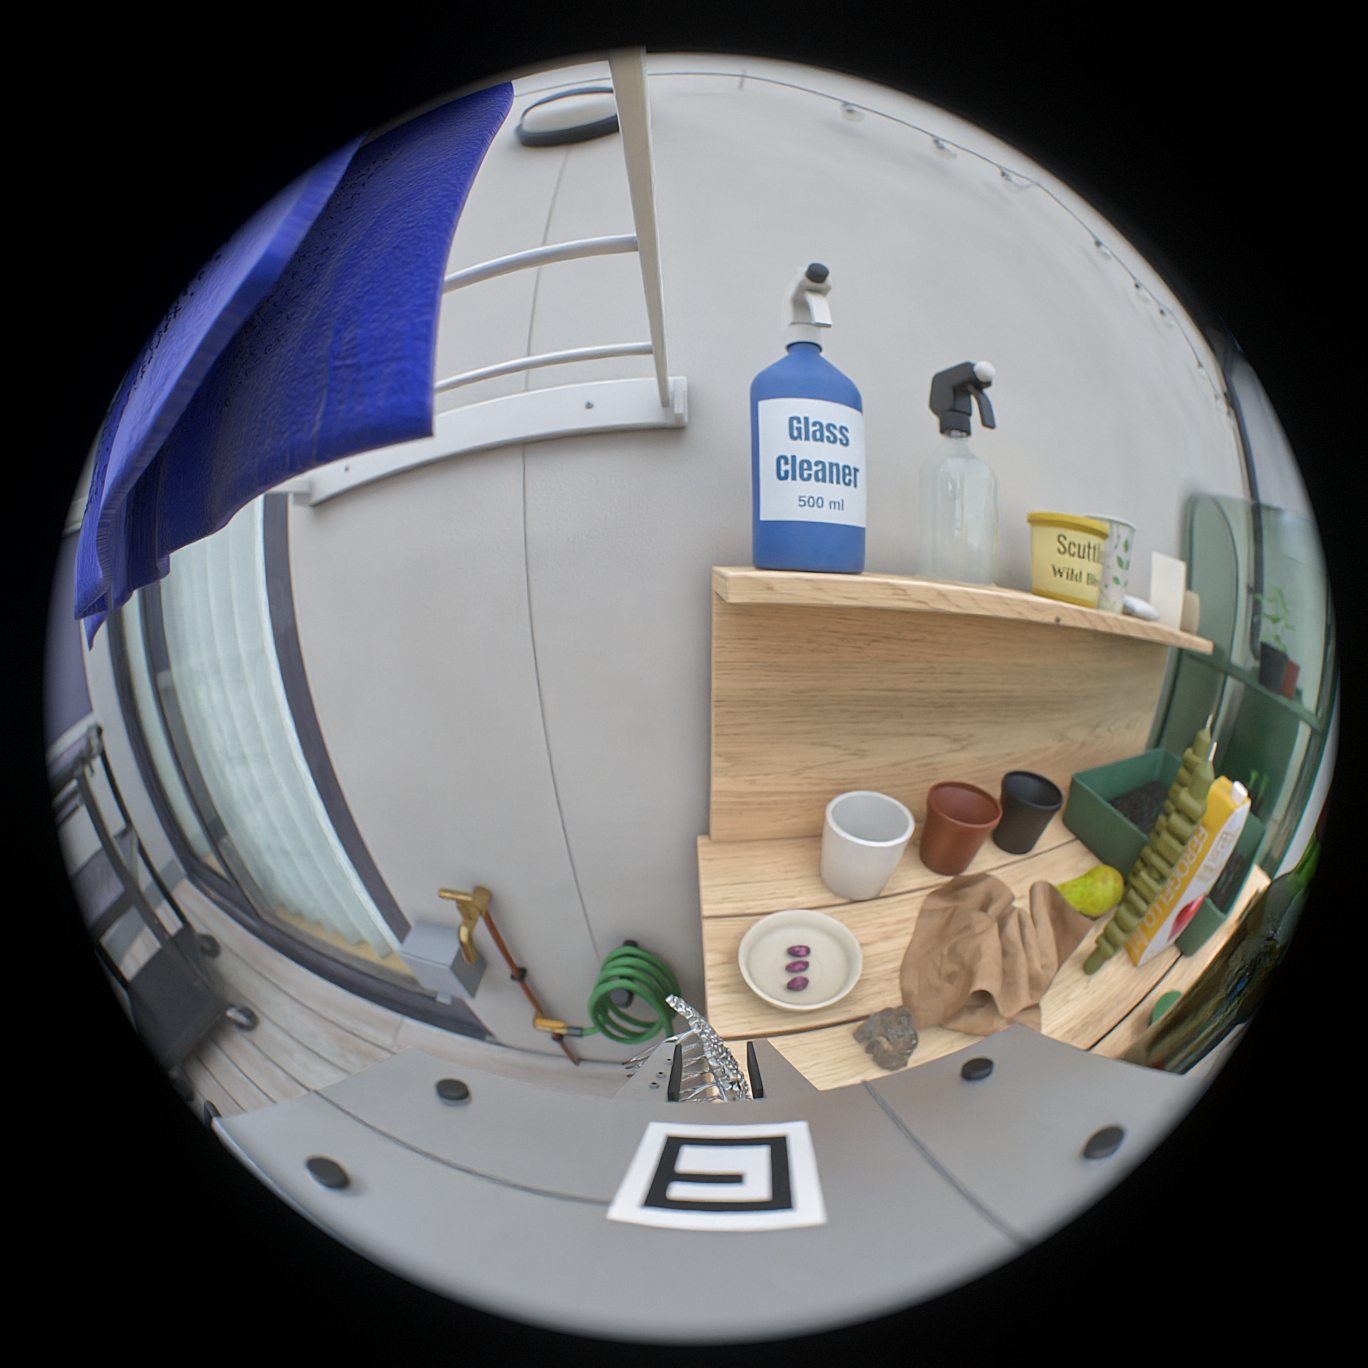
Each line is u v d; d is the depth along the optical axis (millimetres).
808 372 214
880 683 383
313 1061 424
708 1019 240
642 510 349
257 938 721
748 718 392
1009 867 343
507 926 536
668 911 522
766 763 410
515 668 395
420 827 467
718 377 304
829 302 267
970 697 392
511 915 526
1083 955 198
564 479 335
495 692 403
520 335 273
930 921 296
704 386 307
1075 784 361
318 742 442
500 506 338
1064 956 185
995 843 383
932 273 232
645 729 424
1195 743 157
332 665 383
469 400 295
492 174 141
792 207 207
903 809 356
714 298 269
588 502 344
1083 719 412
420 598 364
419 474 318
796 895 361
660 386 246
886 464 333
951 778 428
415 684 397
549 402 294
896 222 200
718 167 175
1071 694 396
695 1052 729
